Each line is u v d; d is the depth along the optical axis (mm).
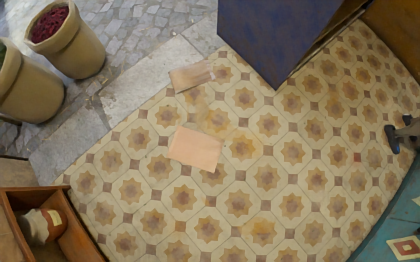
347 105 955
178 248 805
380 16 969
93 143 925
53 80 857
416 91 979
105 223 831
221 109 956
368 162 878
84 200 856
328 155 893
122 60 1038
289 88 980
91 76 1012
